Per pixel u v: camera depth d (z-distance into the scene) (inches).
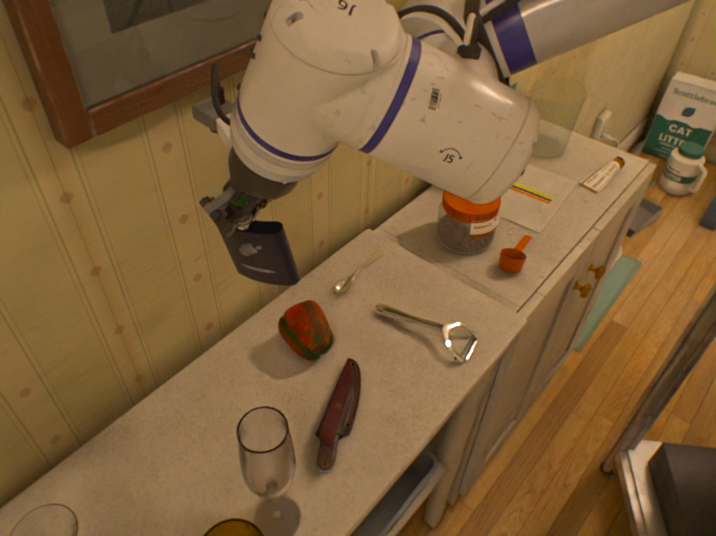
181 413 33.23
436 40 20.13
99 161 25.04
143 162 26.82
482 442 51.40
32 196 23.45
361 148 18.93
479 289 41.62
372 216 46.12
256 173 21.86
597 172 51.21
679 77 99.94
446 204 42.62
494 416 49.38
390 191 46.45
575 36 20.88
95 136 24.33
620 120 95.82
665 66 102.73
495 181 18.85
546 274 42.81
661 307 82.11
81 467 30.84
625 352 76.37
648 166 53.03
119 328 30.64
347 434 32.01
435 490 54.76
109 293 28.97
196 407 33.52
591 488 63.15
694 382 73.18
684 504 52.01
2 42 19.97
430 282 40.94
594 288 61.57
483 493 62.58
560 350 65.35
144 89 23.93
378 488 30.29
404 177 47.16
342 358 36.15
